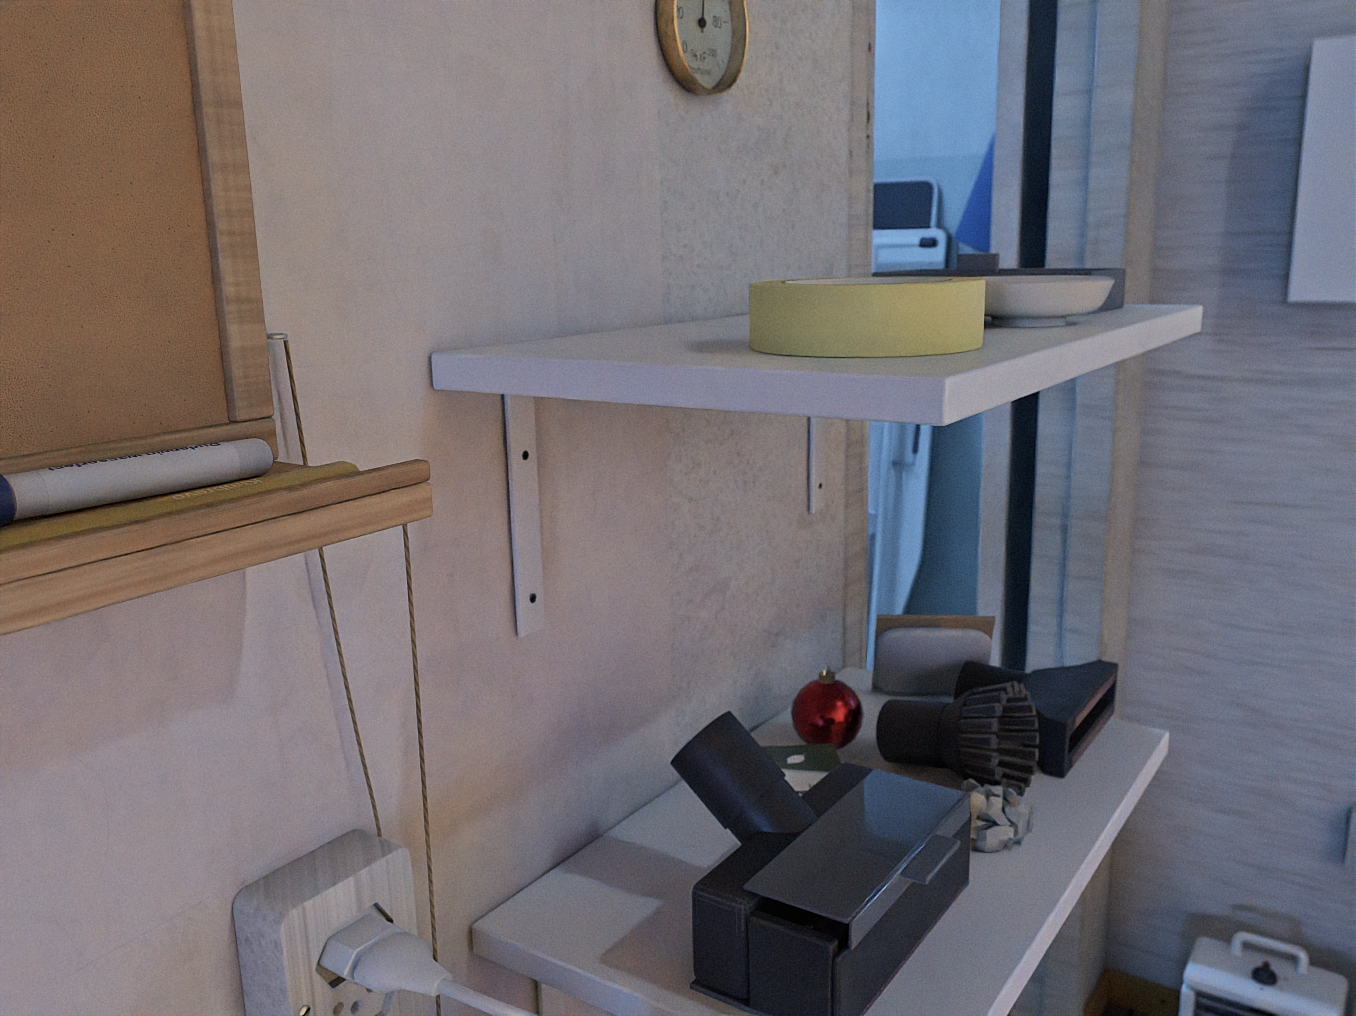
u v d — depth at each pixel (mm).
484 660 620
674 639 772
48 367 403
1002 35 1675
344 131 507
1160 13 1641
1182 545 1823
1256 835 1848
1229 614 1804
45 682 424
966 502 2823
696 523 779
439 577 585
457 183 566
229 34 440
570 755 691
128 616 449
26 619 312
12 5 381
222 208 445
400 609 566
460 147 565
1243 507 1762
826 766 766
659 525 743
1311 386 1678
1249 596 1783
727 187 765
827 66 859
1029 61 1705
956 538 2857
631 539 719
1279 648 1773
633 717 742
